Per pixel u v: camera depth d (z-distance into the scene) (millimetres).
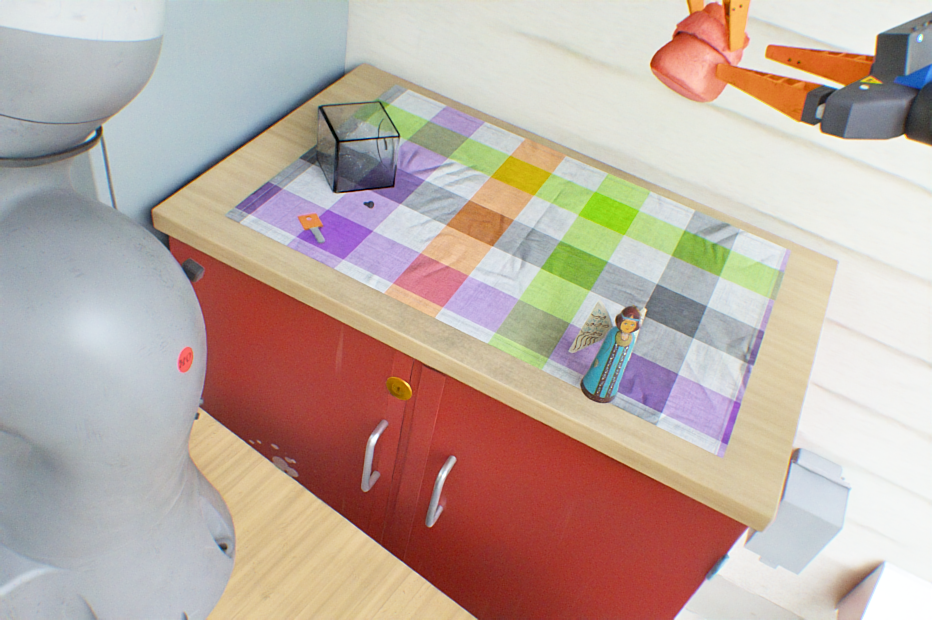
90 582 680
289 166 1004
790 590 1511
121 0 441
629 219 1044
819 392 1216
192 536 749
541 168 1092
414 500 1041
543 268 948
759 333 930
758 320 946
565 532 938
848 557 1383
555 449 857
